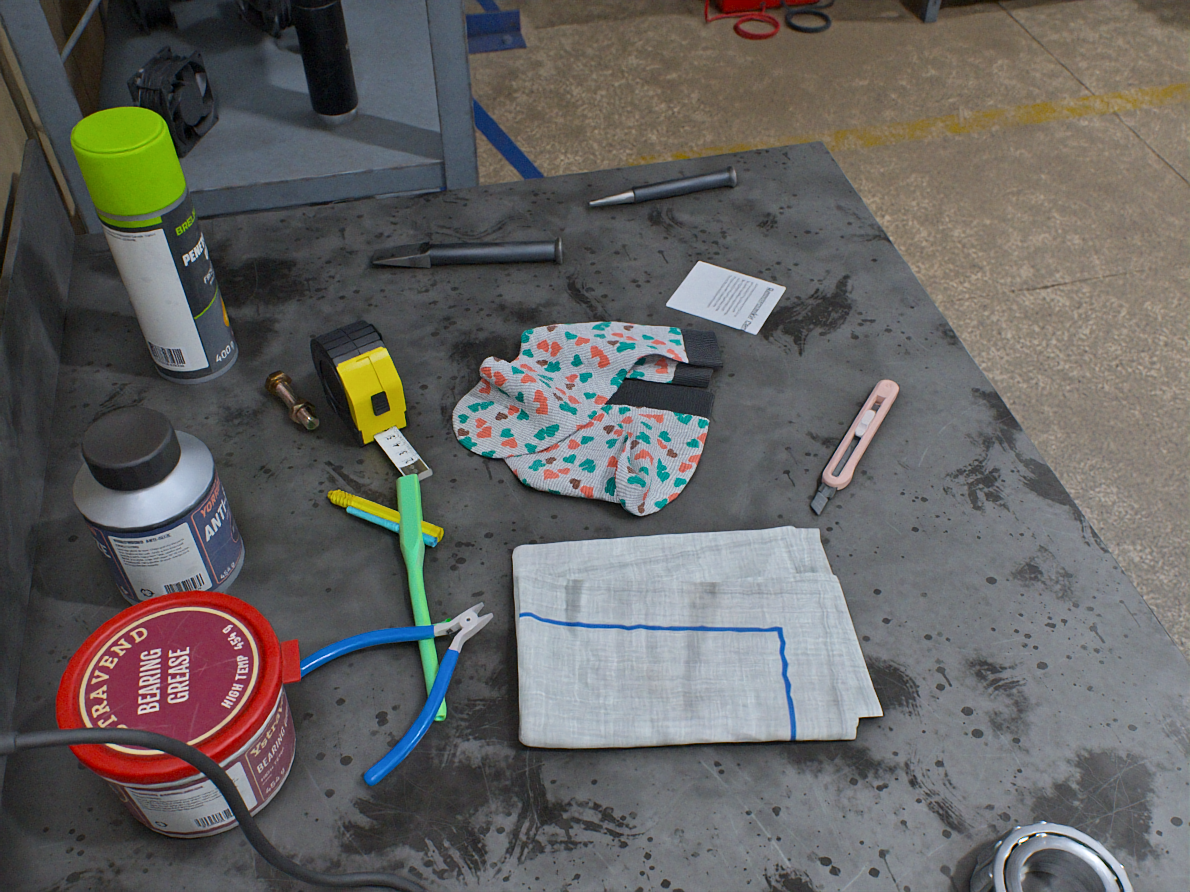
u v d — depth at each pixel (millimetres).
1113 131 2886
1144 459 2107
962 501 839
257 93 1280
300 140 1214
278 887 640
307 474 856
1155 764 695
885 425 893
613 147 2838
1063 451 2120
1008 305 2414
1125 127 2899
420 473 846
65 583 785
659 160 2797
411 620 764
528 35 3238
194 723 608
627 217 1086
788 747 700
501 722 711
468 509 832
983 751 699
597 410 895
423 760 694
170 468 711
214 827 652
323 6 1142
